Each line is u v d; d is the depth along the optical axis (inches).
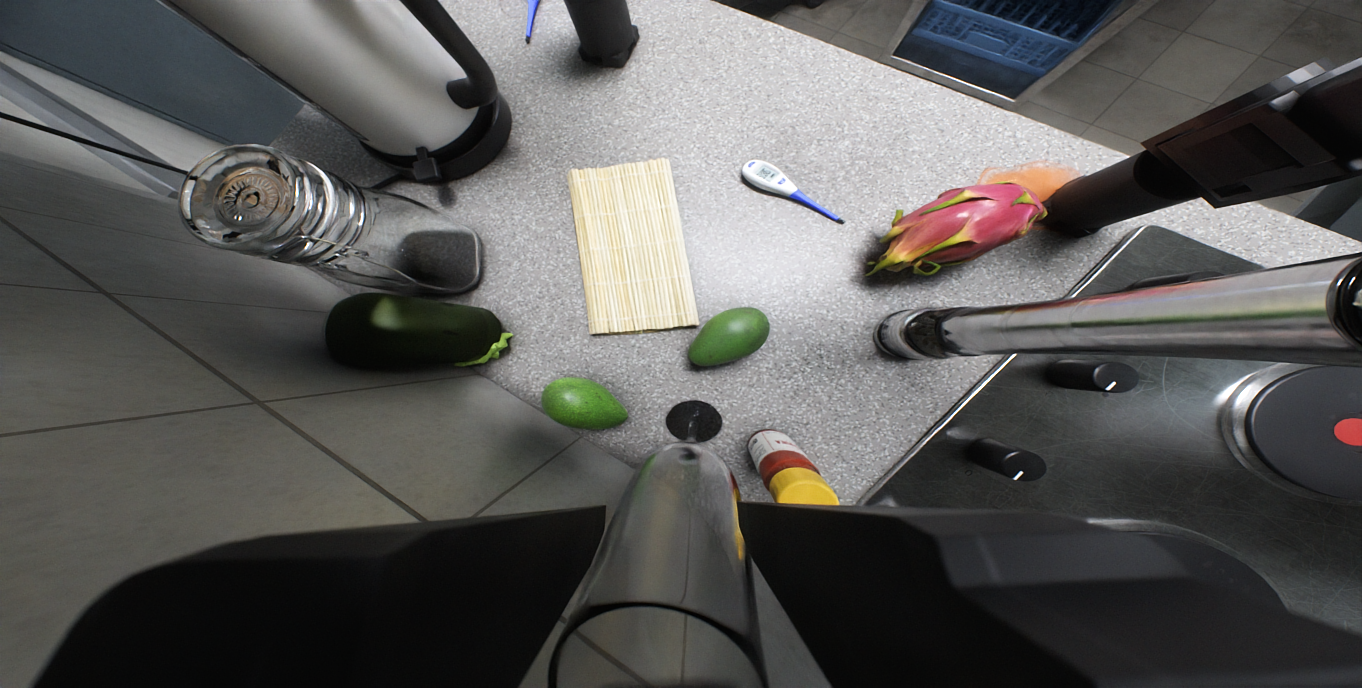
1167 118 41.49
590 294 11.11
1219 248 9.36
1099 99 42.57
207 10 6.66
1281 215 9.24
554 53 12.34
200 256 9.69
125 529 3.55
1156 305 4.11
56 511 3.42
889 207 10.52
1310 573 8.44
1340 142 4.96
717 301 10.98
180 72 27.32
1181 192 7.54
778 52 11.30
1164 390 9.09
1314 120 5.02
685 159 11.44
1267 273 3.41
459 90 9.74
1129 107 42.09
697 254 11.17
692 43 11.70
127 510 3.70
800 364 10.52
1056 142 10.06
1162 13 42.36
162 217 10.80
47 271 6.31
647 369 11.11
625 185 11.19
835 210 10.71
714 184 11.26
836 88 10.98
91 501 3.63
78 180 10.29
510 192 12.17
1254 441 8.54
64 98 19.03
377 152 12.09
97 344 5.41
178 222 11.04
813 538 2.09
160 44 25.78
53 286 6.06
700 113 11.49
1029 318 5.74
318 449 5.65
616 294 11.09
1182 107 41.37
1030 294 9.86
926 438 9.77
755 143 11.18
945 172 10.39
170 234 10.02
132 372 5.26
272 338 7.82
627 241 11.14
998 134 10.27
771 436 9.50
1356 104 4.62
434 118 10.18
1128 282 9.37
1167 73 41.83
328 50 7.75
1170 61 41.88
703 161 11.36
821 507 2.21
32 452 3.76
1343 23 39.89
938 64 37.67
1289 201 39.34
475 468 7.15
